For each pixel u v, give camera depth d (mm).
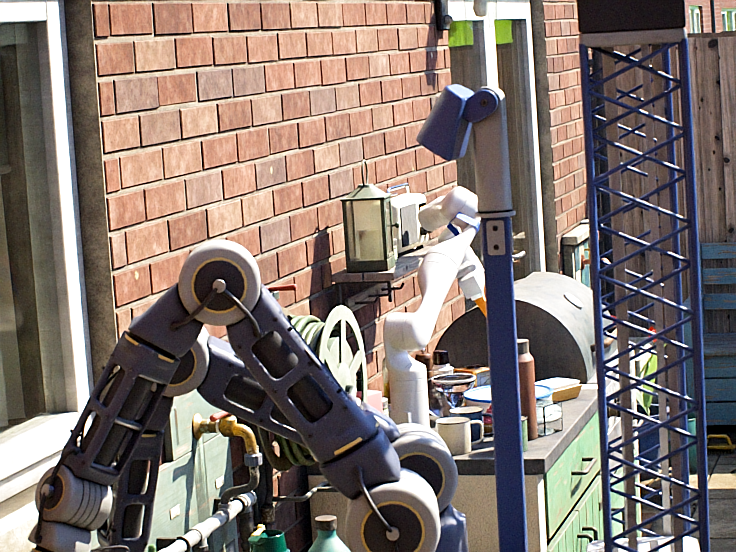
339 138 5185
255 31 4572
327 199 5068
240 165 4449
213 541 4147
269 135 4643
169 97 4040
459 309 6423
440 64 6274
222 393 2575
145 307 3881
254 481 4046
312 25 4981
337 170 5171
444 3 6258
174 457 3952
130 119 3832
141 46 3895
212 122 4270
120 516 2603
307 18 4942
